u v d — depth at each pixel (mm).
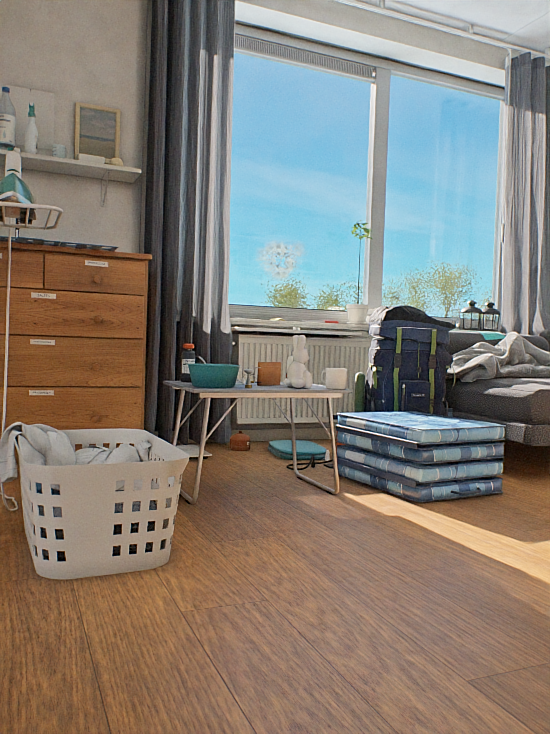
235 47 3726
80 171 3104
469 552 1737
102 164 3023
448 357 3026
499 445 2459
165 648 1133
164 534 1538
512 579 1540
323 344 3619
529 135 4085
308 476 2689
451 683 1046
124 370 2861
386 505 2232
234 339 3491
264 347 3483
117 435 2010
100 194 3237
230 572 1522
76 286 2765
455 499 2359
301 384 2279
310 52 3915
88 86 3191
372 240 4133
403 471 2335
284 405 3545
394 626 1255
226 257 3320
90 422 2813
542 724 939
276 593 1402
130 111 3277
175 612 1285
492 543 1827
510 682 1056
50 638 1155
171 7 3316
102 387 2834
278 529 1894
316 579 1495
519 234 4114
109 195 3254
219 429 3366
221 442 3365
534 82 4165
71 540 1433
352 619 1281
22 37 3063
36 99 3099
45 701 954
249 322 3543
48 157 2928
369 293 4142
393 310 2986
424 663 1110
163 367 3353
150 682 1018
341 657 1122
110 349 2833
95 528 1452
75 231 3197
